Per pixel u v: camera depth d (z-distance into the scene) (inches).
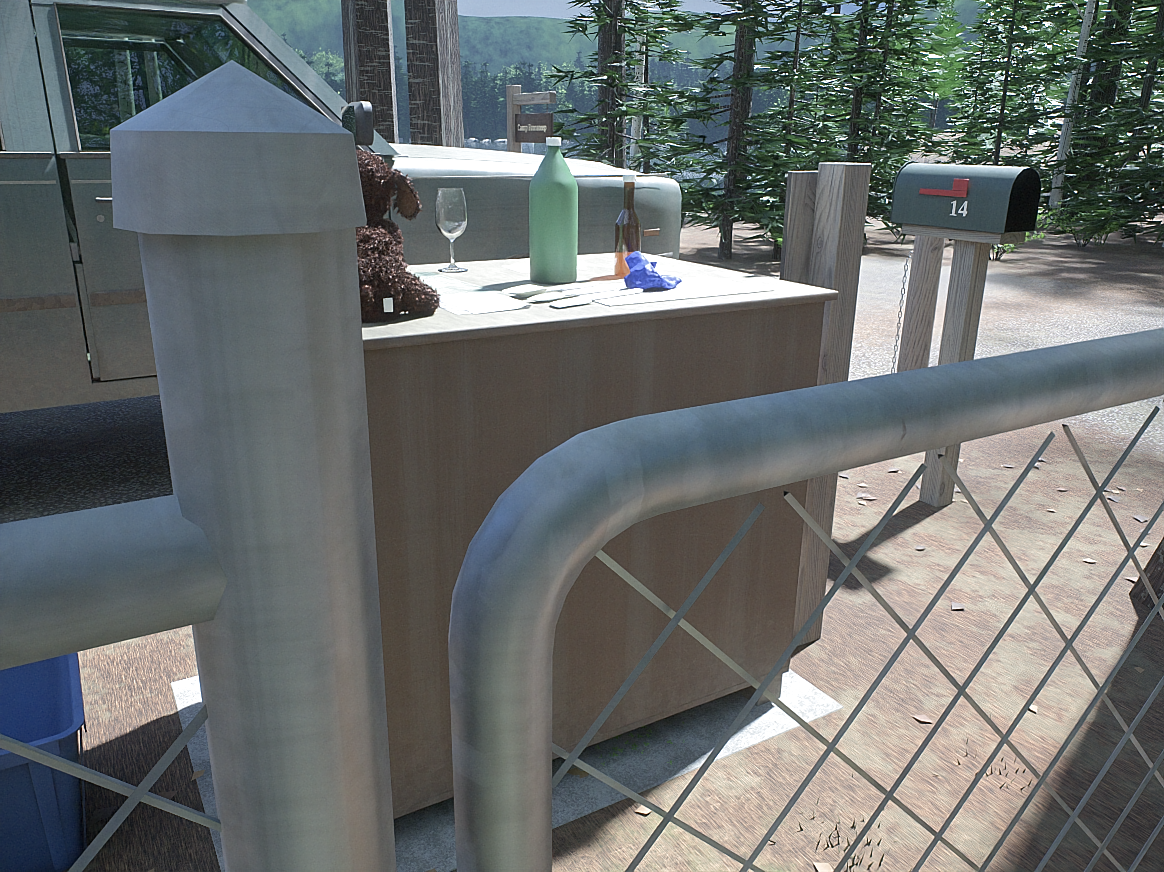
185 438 8.00
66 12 139.36
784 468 11.80
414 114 282.18
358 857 9.71
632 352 68.56
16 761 62.01
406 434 60.81
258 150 7.15
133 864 68.53
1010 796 76.80
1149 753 82.46
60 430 167.77
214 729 9.00
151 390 131.32
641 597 75.98
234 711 8.80
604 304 69.17
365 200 61.38
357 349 8.59
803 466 12.00
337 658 8.90
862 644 99.70
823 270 87.69
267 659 8.56
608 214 160.43
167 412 8.07
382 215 62.84
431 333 58.92
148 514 8.25
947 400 13.26
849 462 12.54
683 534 76.48
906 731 85.08
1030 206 120.85
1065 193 589.81
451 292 73.69
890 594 110.80
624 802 75.52
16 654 7.68
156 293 7.65
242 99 7.38
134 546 7.97
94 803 74.70
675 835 72.02
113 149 7.44
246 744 8.87
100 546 7.85
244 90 7.48
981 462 157.00
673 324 69.84
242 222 7.19
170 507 8.37
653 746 82.40
